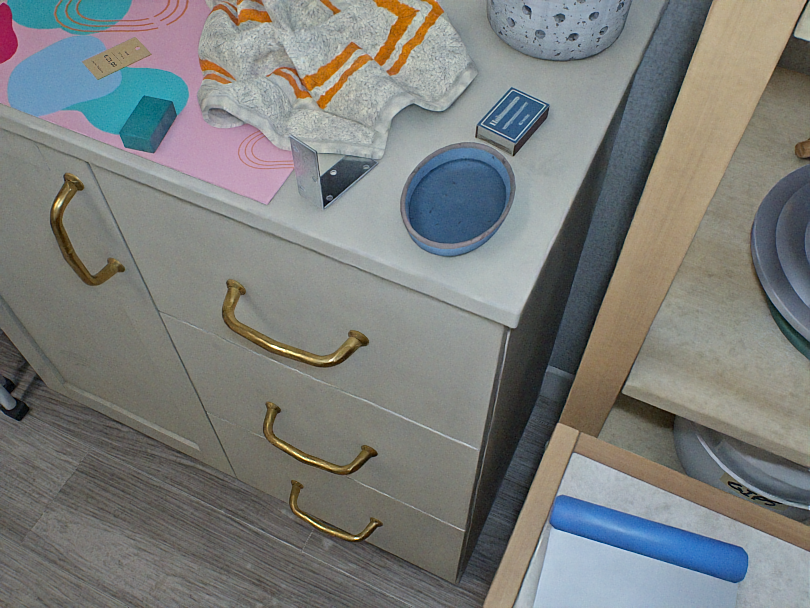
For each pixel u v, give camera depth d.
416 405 0.777
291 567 1.298
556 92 0.679
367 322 0.690
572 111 0.666
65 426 1.438
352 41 0.694
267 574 1.292
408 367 0.722
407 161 0.636
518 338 0.718
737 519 0.548
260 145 0.644
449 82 0.667
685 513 0.549
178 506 1.355
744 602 0.517
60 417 1.447
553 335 1.193
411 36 0.678
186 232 0.711
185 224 0.700
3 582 1.288
